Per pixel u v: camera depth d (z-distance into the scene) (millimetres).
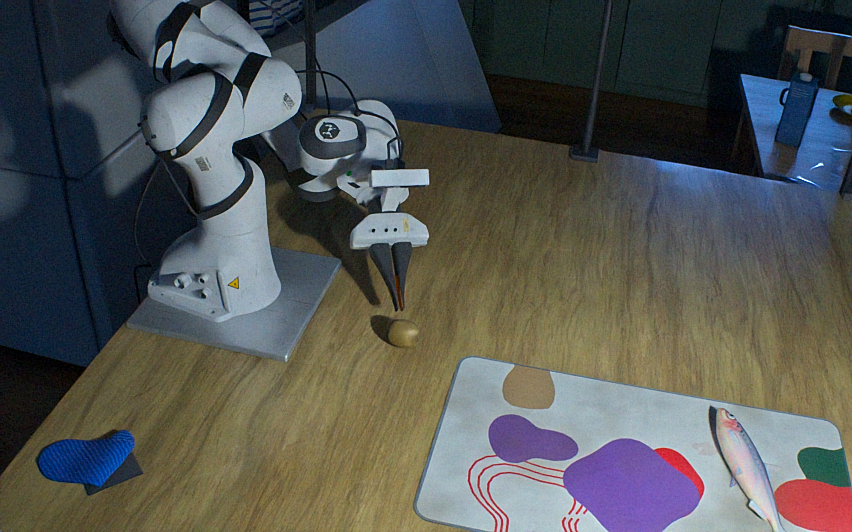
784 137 2241
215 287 1323
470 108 3377
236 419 1174
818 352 1364
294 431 1162
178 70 1226
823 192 1844
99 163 2098
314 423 1177
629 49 4197
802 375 1313
